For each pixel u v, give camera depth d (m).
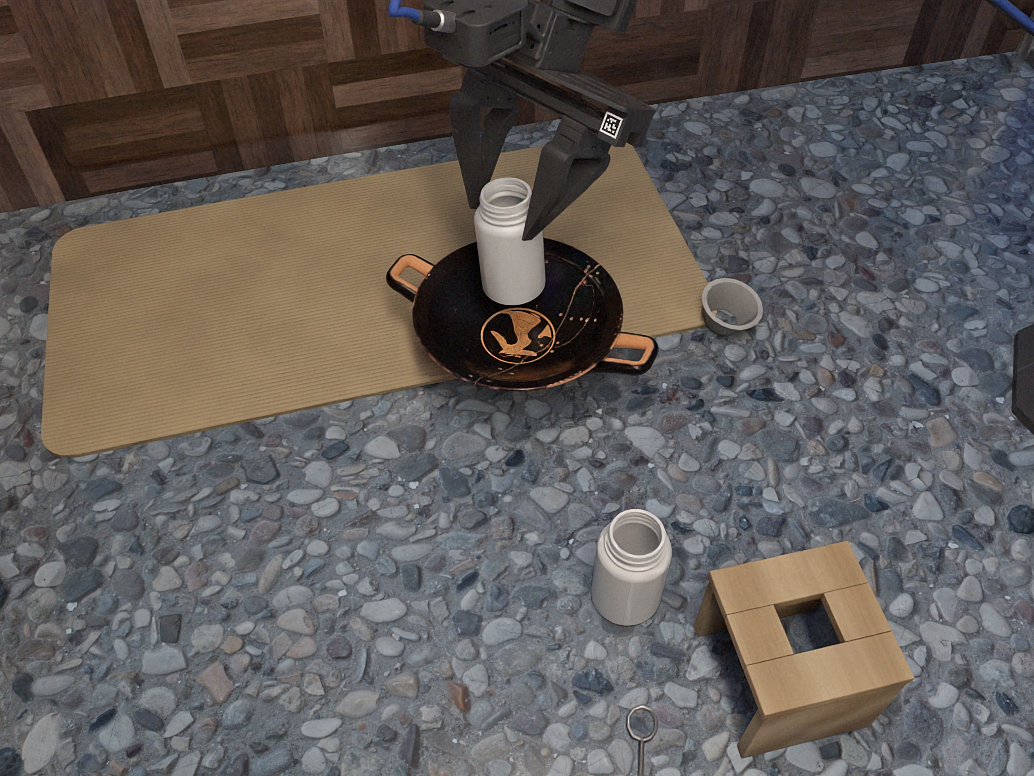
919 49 1.032
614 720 0.601
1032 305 0.821
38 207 0.910
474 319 0.763
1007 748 0.586
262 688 0.615
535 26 0.566
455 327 0.749
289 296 0.827
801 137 0.968
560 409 0.754
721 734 0.594
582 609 0.648
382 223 0.884
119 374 0.774
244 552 0.677
